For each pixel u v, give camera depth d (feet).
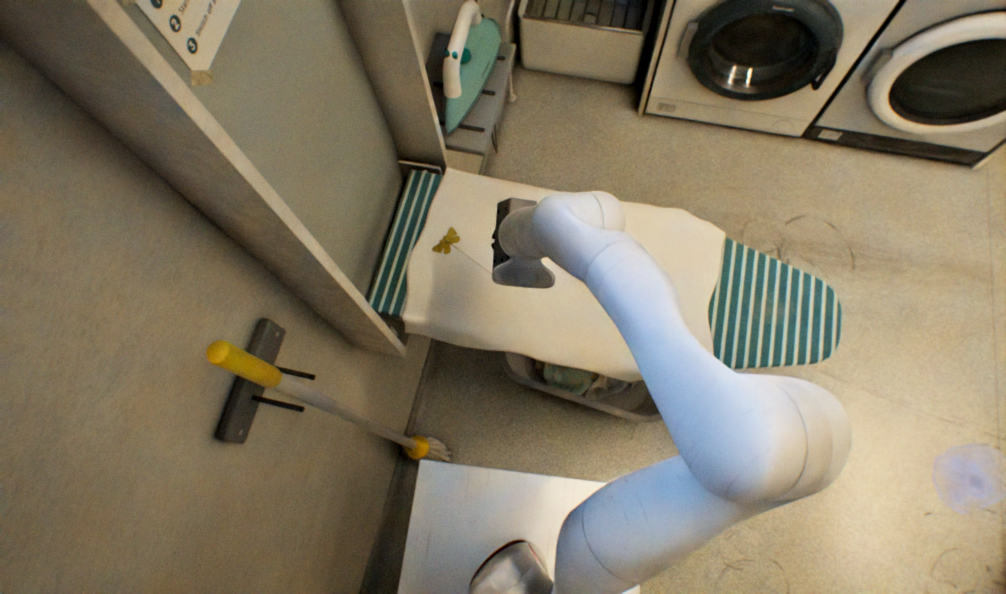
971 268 6.654
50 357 1.707
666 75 6.790
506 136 7.547
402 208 3.978
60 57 1.416
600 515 1.746
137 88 1.470
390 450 5.639
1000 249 6.715
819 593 5.619
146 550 2.317
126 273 1.928
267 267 2.741
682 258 3.756
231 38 2.159
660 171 7.267
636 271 1.748
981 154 6.831
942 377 6.256
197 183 1.968
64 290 1.708
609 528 1.711
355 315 3.246
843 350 6.404
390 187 4.110
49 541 1.838
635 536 1.671
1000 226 6.811
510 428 6.284
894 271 6.684
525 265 2.620
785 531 5.817
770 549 5.768
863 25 5.595
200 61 2.019
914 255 6.739
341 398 4.079
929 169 7.104
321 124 2.955
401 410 5.743
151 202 1.973
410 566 3.238
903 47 5.635
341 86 3.085
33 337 1.640
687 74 6.701
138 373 2.075
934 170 7.097
